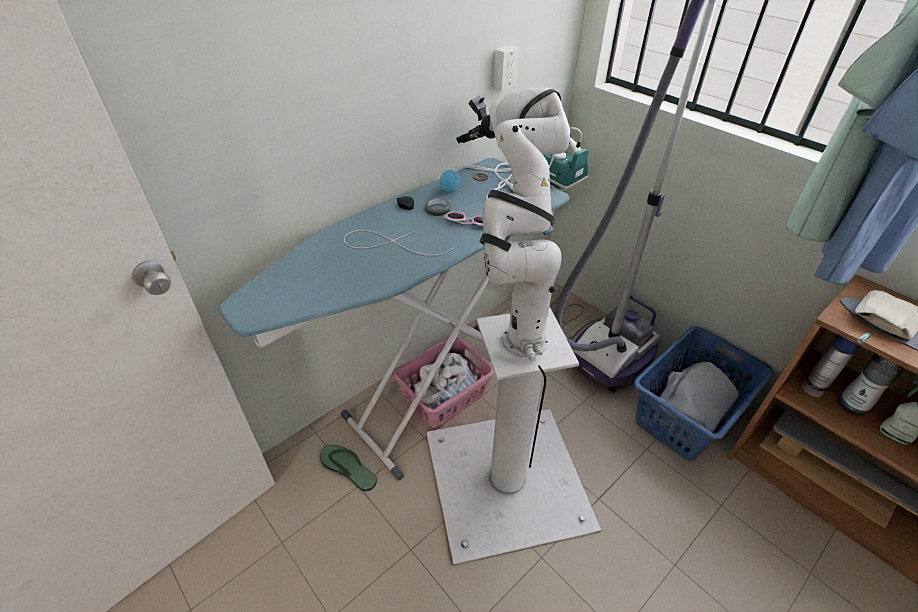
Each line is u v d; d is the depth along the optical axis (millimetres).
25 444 1137
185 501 1572
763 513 1796
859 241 1207
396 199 1662
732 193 1800
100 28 1005
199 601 1580
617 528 1754
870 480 1674
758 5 3596
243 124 1283
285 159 1406
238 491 1727
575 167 1681
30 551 1271
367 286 1345
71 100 907
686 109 1857
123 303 1145
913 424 1486
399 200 1621
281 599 1585
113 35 1024
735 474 1904
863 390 1552
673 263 2110
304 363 1859
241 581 1622
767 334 1941
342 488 1854
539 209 1161
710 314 2088
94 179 990
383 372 2211
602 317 2515
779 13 3527
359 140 1535
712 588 1617
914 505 1612
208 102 1203
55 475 1223
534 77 1907
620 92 1973
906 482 1790
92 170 981
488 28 1647
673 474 1903
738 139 1705
